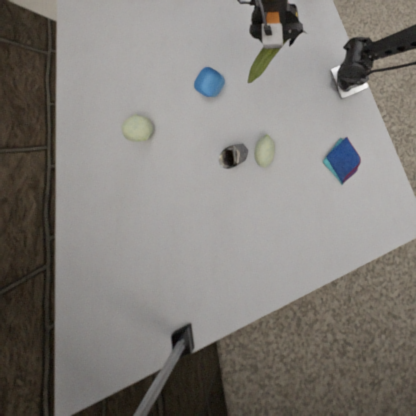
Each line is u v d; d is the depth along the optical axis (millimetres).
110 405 599
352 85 487
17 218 537
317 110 555
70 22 639
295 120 549
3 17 638
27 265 528
